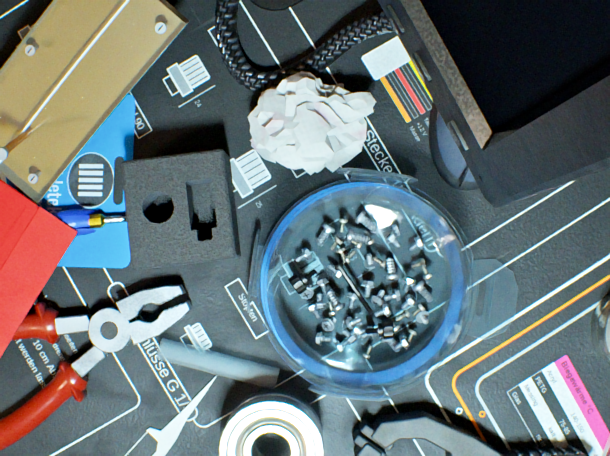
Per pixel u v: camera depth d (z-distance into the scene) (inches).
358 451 20.10
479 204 21.09
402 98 21.17
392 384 20.96
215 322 21.01
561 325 21.00
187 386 20.96
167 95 21.17
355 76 21.18
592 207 21.09
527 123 10.82
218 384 20.96
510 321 21.00
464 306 21.02
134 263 19.48
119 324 20.40
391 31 20.09
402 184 21.10
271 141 19.95
